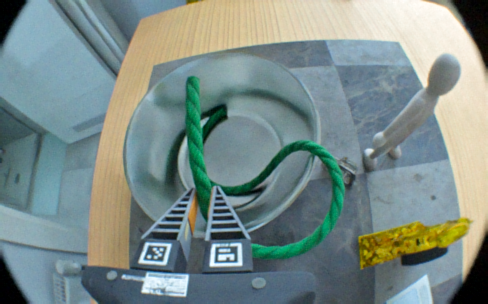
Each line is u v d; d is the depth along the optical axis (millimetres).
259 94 342
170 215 144
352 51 399
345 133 339
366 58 387
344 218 292
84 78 1021
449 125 303
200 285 84
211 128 384
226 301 77
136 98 453
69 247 546
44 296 377
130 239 336
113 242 341
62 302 390
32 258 390
